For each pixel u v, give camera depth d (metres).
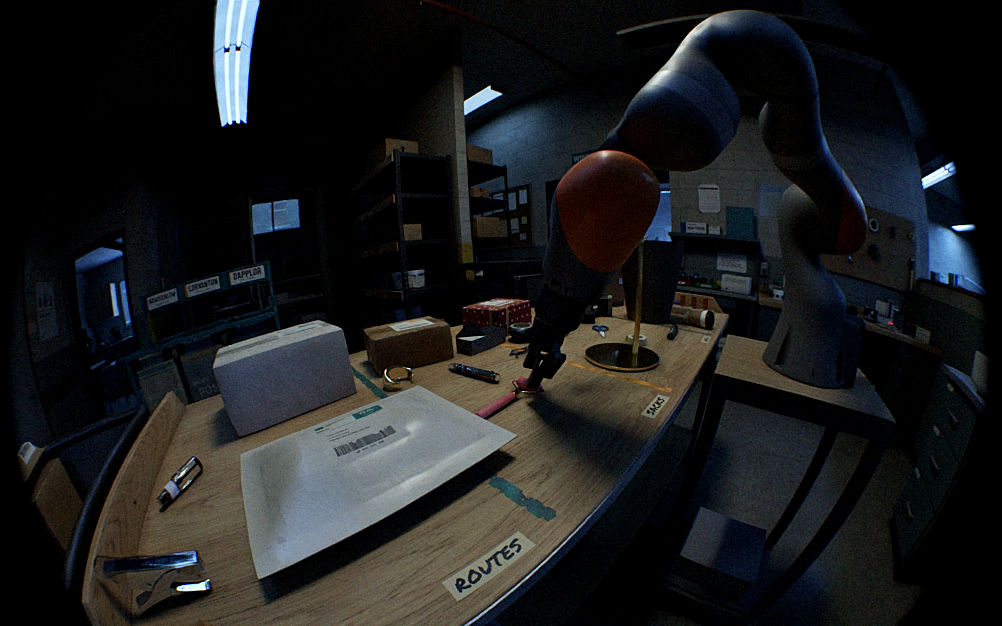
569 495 0.299
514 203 3.923
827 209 0.274
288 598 0.162
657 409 0.448
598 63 2.160
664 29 0.968
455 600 0.188
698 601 0.585
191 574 0.121
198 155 1.641
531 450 0.383
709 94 0.197
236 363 0.380
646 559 0.915
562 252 0.357
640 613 0.699
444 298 2.636
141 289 1.399
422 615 0.172
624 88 2.249
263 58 1.206
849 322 0.327
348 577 0.199
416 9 1.271
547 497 0.300
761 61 0.143
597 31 1.592
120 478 0.143
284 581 0.178
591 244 0.328
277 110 1.840
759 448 1.363
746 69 0.176
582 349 0.761
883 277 0.933
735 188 1.895
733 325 2.298
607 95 2.423
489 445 0.348
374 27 1.389
